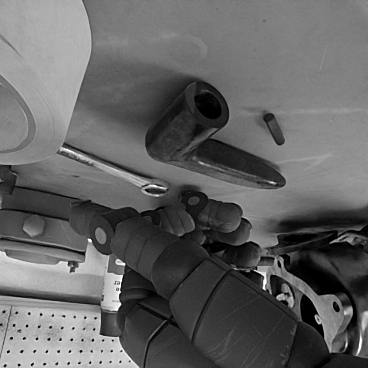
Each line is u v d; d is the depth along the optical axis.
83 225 0.117
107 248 0.108
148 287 0.108
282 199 0.290
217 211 0.131
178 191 0.287
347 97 0.140
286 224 0.382
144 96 0.152
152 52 0.123
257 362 0.070
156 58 0.126
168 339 0.084
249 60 0.124
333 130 0.169
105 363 0.610
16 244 0.275
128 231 0.102
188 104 0.127
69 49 0.092
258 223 0.384
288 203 0.301
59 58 0.086
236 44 0.116
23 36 0.069
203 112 0.149
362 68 0.120
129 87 0.146
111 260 0.613
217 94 0.139
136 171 0.247
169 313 0.091
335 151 0.192
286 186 0.258
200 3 0.099
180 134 0.139
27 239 0.282
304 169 0.223
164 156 0.159
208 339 0.076
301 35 0.108
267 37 0.111
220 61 0.126
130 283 0.109
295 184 0.252
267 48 0.116
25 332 0.534
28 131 0.105
